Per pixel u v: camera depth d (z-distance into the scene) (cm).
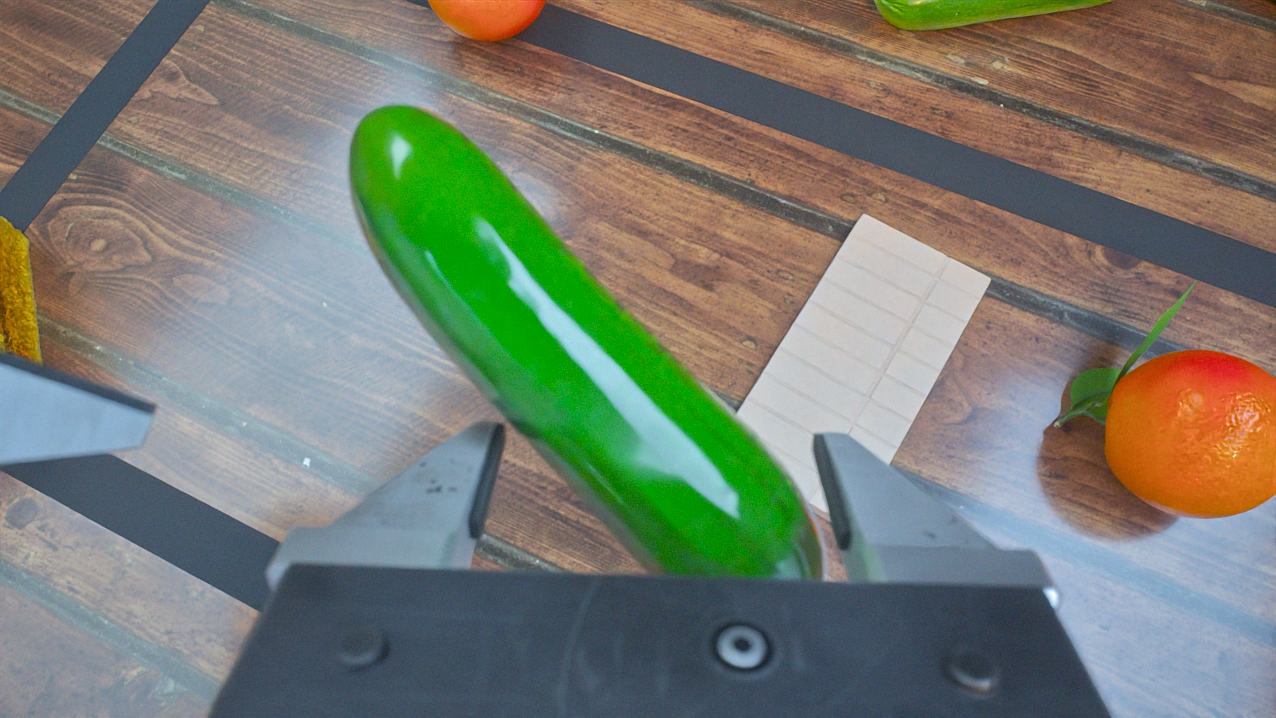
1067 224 44.4
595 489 15.1
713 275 44.3
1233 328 41.9
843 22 49.8
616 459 14.7
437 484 15.0
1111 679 36.4
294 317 44.6
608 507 15.2
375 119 15.0
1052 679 9.9
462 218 14.4
